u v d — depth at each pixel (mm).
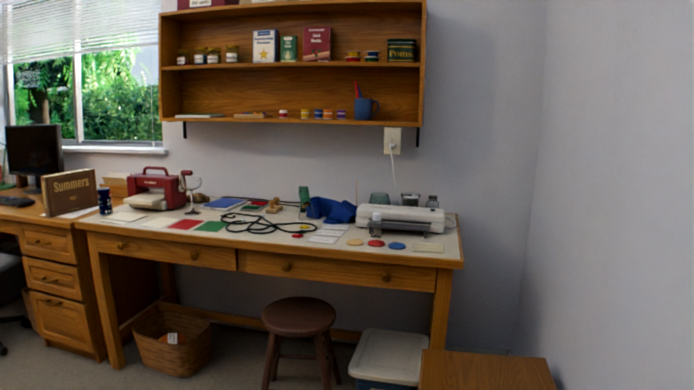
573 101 1327
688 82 630
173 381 1805
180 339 1927
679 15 643
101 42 2173
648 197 786
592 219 1111
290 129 2028
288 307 1668
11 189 2266
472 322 2064
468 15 1760
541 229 1681
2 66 2411
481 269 1997
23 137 2134
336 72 1898
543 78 1751
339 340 2217
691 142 625
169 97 1968
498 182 1894
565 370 1193
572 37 1328
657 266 725
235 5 1743
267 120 1828
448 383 1158
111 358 1824
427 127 1903
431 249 1427
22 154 2160
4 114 2484
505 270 1975
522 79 1775
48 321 1855
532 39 1729
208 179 2172
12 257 1949
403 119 1887
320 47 1810
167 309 2155
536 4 1691
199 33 1980
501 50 1766
